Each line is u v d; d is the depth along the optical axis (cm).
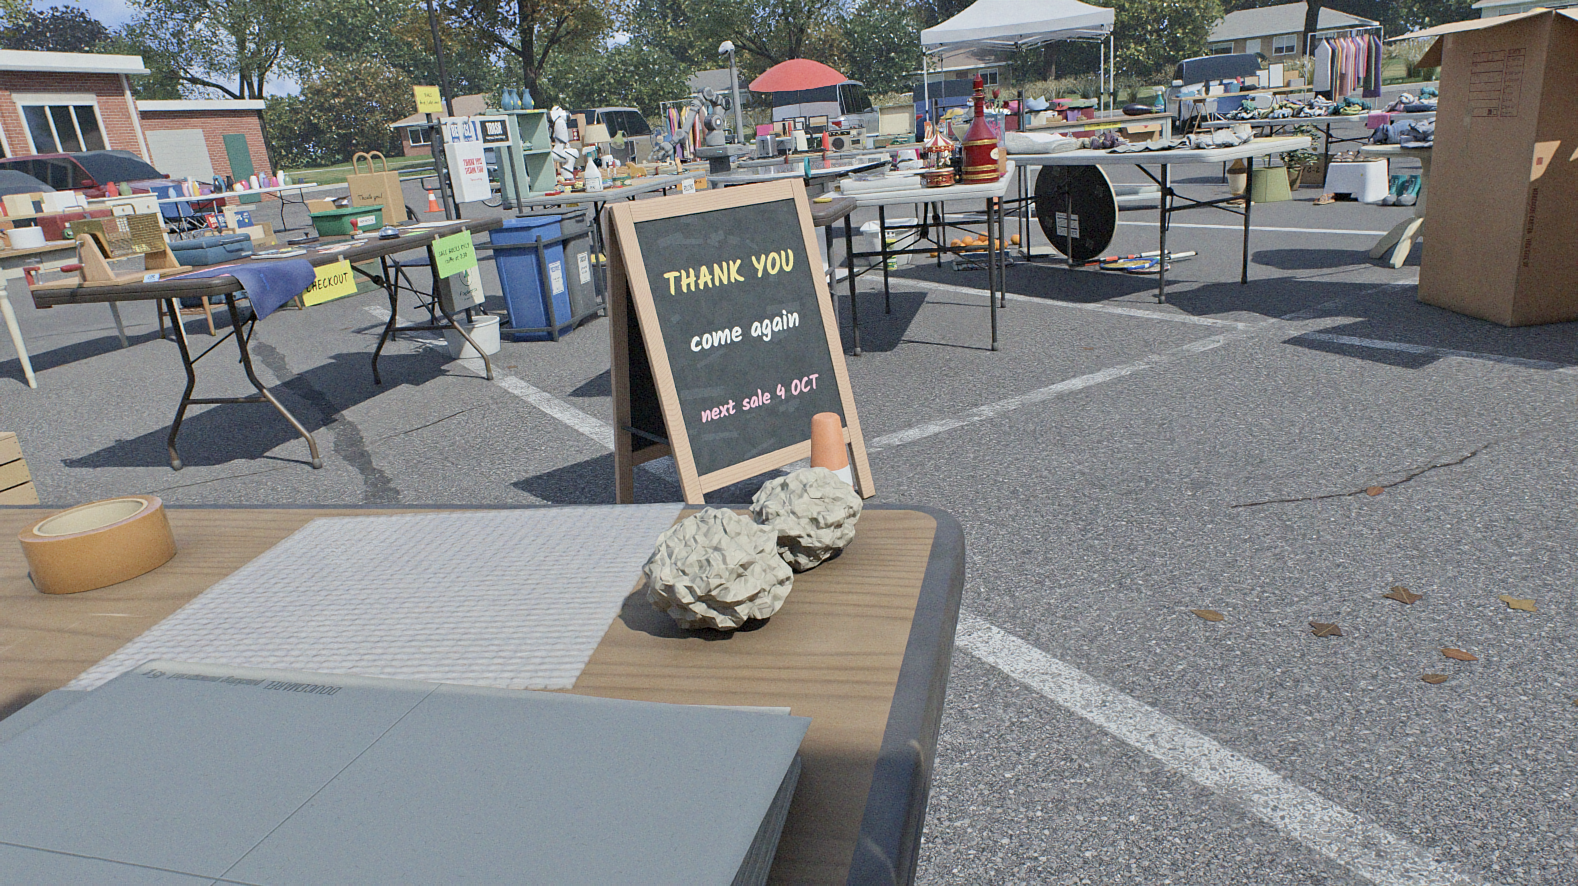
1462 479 262.4
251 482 357.8
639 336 267.3
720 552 63.7
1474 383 337.2
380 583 79.4
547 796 46.1
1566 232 389.1
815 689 58.9
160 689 59.3
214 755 52.0
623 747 49.3
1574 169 381.8
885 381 410.2
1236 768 161.3
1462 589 208.7
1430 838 143.3
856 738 53.9
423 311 707.6
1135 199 880.9
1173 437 313.6
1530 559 218.3
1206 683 184.6
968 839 151.3
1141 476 284.9
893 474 305.0
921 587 70.1
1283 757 162.9
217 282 317.6
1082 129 872.5
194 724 55.1
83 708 58.0
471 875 41.6
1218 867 141.6
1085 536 250.0
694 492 253.5
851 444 284.7
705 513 65.9
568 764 48.3
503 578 78.1
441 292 507.6
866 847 45.9
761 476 314.2
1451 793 151.6
